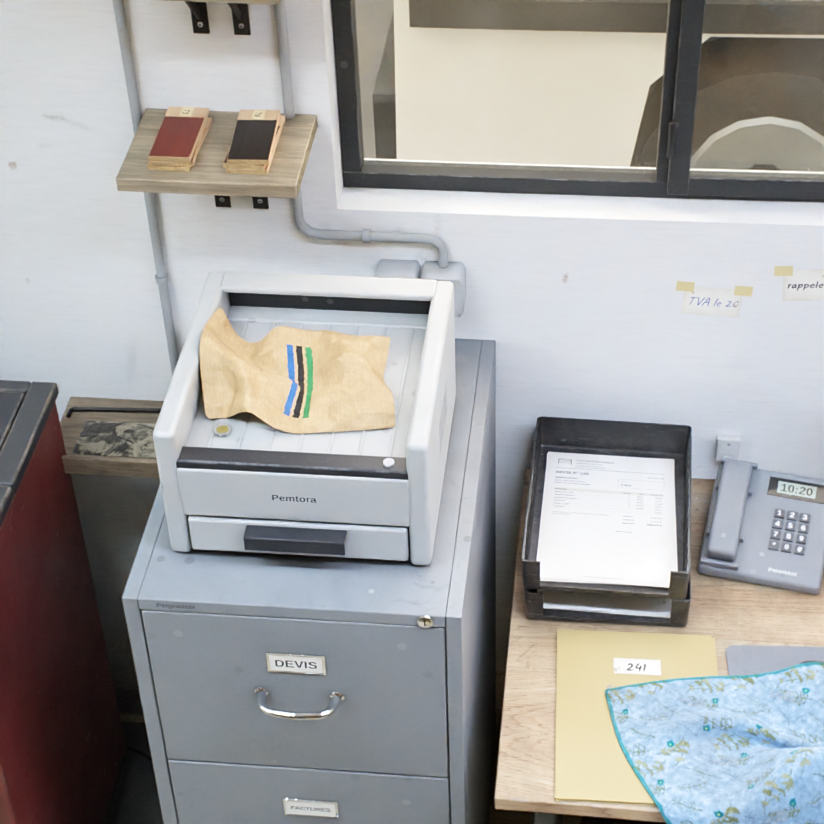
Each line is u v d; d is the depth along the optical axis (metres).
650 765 2.516
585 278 2.777
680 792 2.477
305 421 2.436
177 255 2.836
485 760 3.150
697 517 2.918
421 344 2.569
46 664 2.887
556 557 2.754
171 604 2.423
